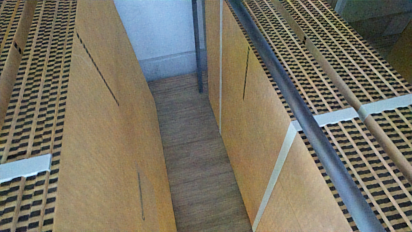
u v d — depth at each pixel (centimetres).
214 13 48.3
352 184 16.0
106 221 21.9
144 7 68.3
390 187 21.7
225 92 53.7
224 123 62.3
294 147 26.7
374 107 26.7
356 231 19.7
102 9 41.1
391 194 21.3
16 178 16.5
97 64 31.0
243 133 46.3
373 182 22.2
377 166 22.8
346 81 29.1
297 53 32.2
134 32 73.0
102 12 40.5
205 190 61.6
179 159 66.8
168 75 88.1
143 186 37.4
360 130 25.3
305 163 25.0
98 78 30.0
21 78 22.1
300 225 29.5
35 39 25.7
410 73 67.2
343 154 23.8
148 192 39.4
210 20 53.0
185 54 83.4
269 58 23.2
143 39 75.4
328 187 21.8
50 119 19.3
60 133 18.6
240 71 39.9
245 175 51.9
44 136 18.4
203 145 69.1
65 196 16.7
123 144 33.1
